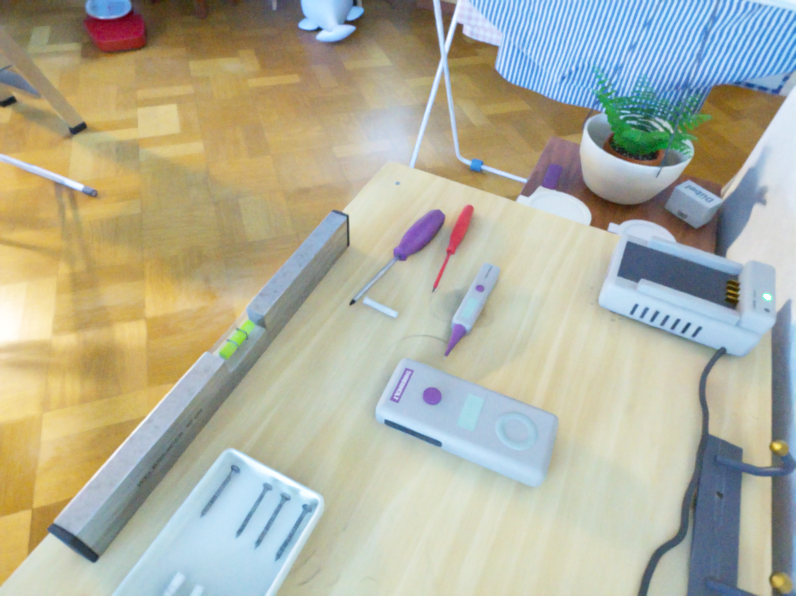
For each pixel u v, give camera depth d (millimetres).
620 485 467
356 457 472
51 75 2482
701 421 515
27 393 1365
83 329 1510
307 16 2958
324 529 429
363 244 660
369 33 2988
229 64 2648
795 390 551
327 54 2781
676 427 509
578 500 456
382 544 424
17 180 1946
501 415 478
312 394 513
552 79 1364
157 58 2652
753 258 824
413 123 2359
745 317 532
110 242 1753
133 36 2666
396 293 607
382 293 606
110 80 2479
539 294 618
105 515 394
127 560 407
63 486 1211
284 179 2033
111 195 1916
